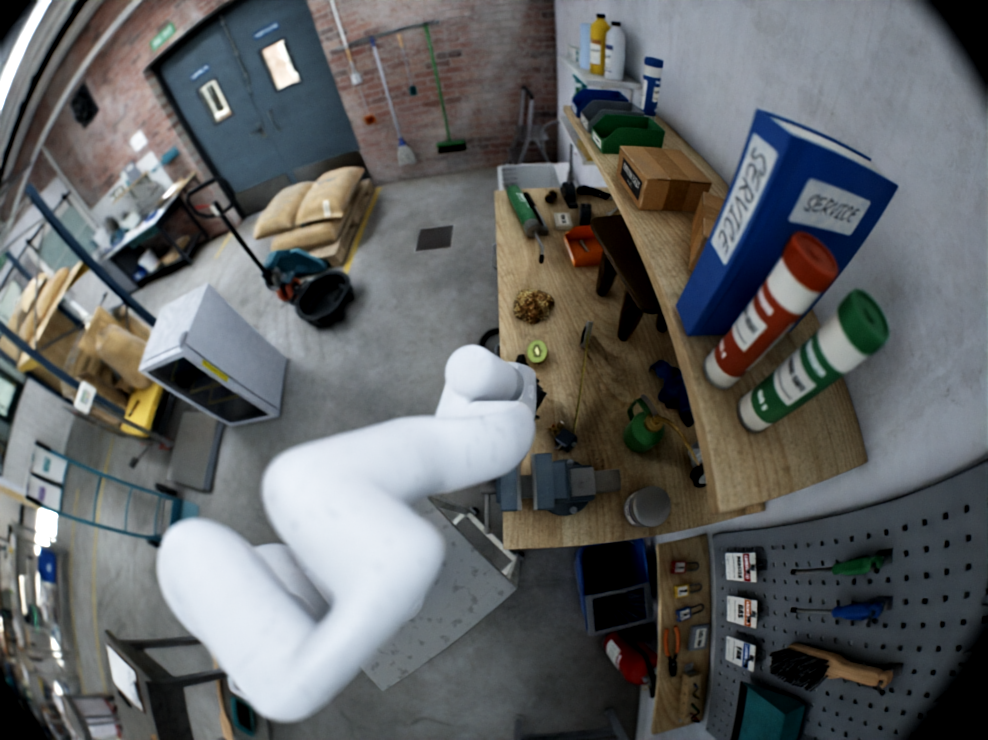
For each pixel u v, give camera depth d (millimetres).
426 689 1032
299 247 2432
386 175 3024
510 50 1914
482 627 1191
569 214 1073
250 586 148
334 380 1950
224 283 2745
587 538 604
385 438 261
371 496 192
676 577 696
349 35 1681
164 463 1777
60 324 1680
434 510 687
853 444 268
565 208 1128
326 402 1879
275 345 2176
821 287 175
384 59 1936
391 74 2072
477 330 1998
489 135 2666
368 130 2548
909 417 176
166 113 1748
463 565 619
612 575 1233
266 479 190
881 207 149
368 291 2297
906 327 183
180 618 134
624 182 571
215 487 1654
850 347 157
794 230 219
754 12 232
